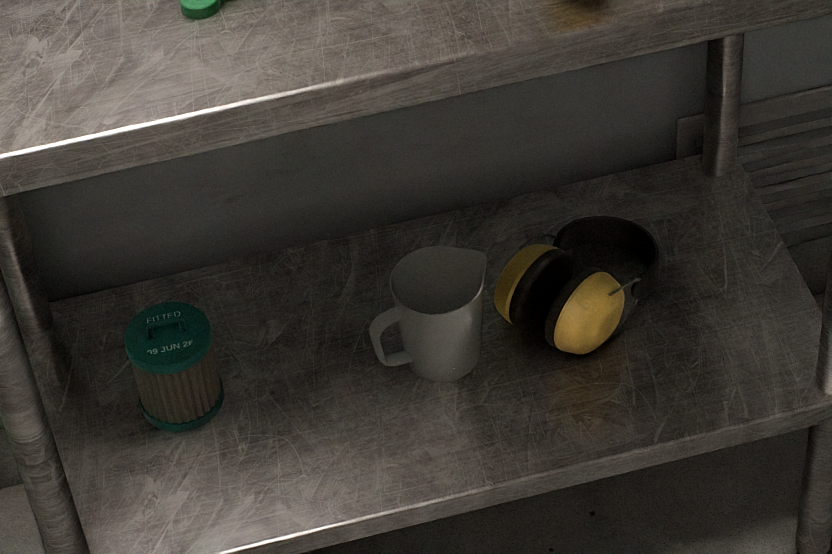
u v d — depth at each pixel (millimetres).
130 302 2094
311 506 1889
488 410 1957
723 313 2025
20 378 1641
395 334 2036
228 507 1895
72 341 2060
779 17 1534
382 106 1496
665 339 2006
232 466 1929
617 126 2161
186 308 1943
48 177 1462
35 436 1693
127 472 1933
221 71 1488
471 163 2145
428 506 1886
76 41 1525
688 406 1943
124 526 1887
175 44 1514
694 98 2161
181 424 1955
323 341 2036
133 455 1948
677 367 1979
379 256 2116
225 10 1539
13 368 1629
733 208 2130
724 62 2049
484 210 2154
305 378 2002
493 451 1920
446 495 1887
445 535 2225
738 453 2277
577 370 1985
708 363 1980
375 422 1956
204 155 2042
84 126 1455
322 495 1897
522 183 2186
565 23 1499
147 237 2102
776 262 2070
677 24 1513
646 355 1993
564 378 1979
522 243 2115
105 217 2067
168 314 1939
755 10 1523
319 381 1998
